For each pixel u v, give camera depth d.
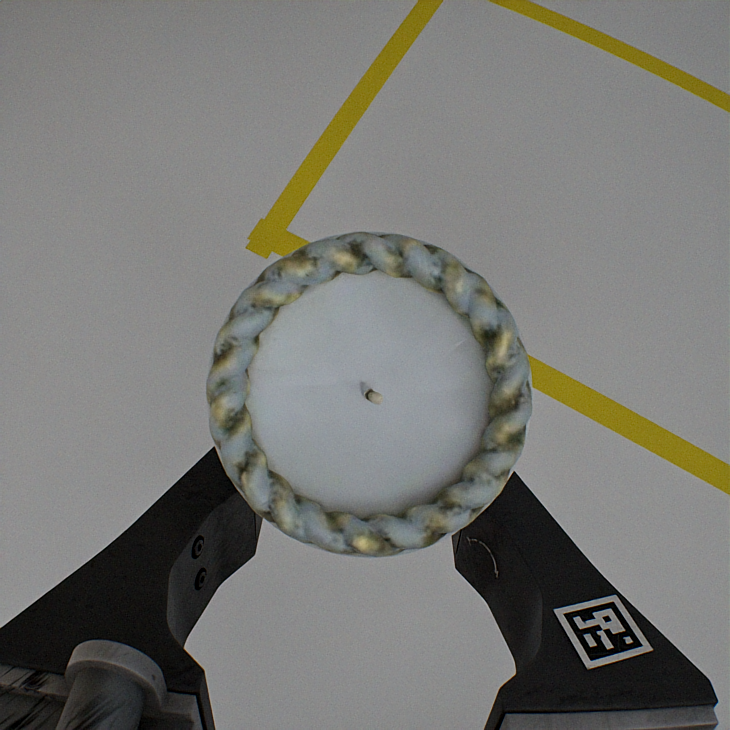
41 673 0.102
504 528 0.144
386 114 0.428
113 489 0.374
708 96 0.425
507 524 0.145
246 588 0.357
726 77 0.429
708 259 0.394
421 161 0.418
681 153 0.414
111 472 0.377
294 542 0.363
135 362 0.393
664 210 0.403
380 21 0.450
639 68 0.432
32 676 0.101
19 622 0.110
